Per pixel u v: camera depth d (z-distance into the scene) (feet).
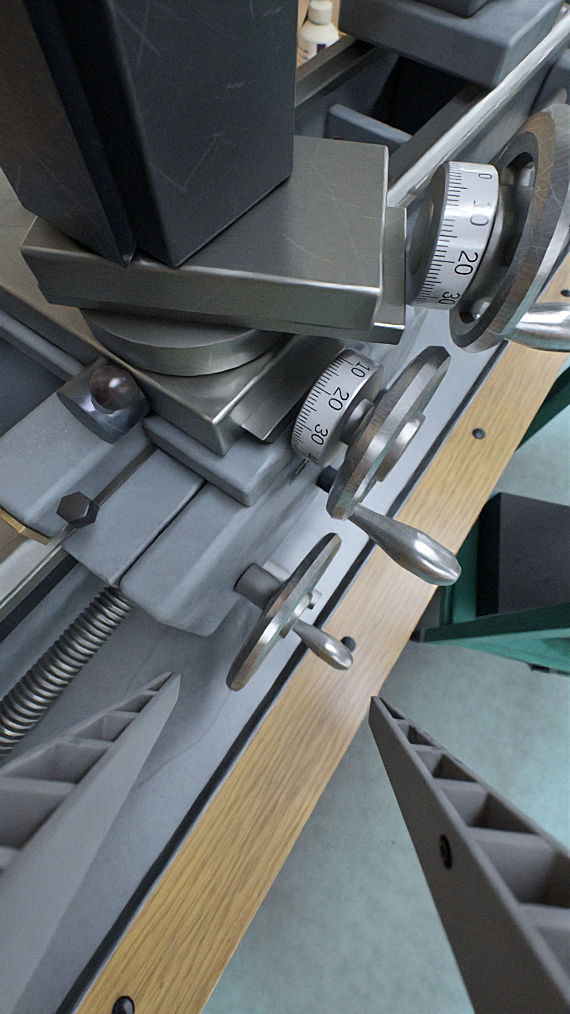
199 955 0.796
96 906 0.811
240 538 0.512
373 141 1.033
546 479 4.244
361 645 1.031
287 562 1.098
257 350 0.410
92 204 0.261
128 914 0.801
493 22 0.876
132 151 0.239
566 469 4.301
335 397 0.394
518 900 0.167
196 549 0.474
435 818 0.190
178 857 0.853
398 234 0.407
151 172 0.247
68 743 0.201
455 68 0.923
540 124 0.300
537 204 0.289
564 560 2.797
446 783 0.207
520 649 2.873
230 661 0.995
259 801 0.895
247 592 0.648
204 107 0.250
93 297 0.348
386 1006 2.664
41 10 0.189
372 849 2.975
